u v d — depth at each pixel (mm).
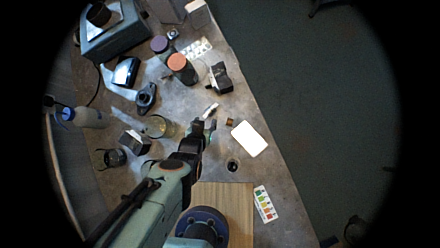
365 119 1330
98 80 606
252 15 1527
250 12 1532
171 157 231
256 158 520
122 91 589
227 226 475
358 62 1383
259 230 496
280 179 506
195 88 562
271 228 493
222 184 512
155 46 454
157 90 575
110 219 105
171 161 191
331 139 1346
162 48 451
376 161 1282
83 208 461
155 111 568
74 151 524
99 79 599
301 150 1363
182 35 588
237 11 1546
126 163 560
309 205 1310
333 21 1444
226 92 539
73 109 441
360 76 1369
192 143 277
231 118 540
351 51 1399
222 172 525
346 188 1291
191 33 585
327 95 1385
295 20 1481
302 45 1450
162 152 551
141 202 127
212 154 534
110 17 492
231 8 1556
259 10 1526
